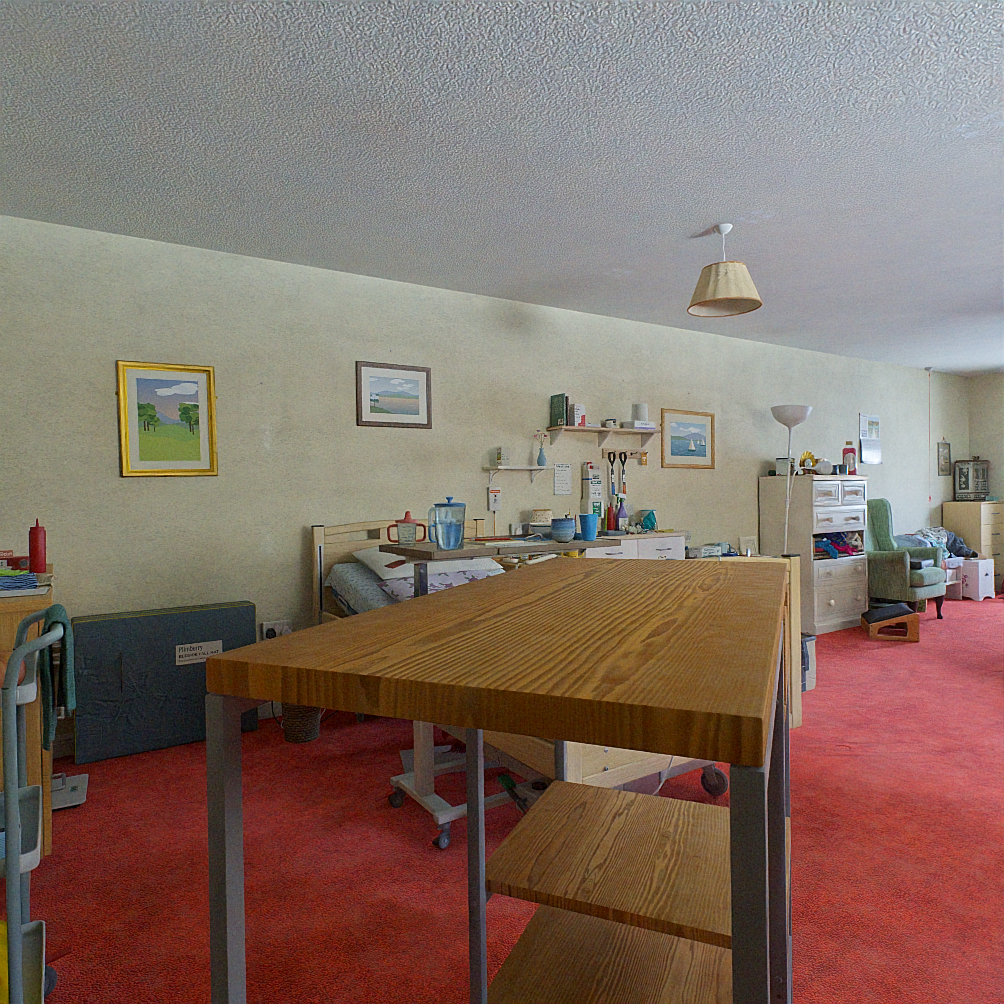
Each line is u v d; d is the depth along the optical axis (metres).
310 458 3.650
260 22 1.765
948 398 7.491
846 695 3.734
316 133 2.310
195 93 2.070
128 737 3.019
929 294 4.378
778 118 2.264
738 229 3.227
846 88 2.100
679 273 3.869
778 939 0.967
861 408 6.551
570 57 1.928
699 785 2.629
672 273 3.867
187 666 3.149
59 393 3.038
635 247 3.444
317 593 3.552
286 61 1.925
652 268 3.774
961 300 4.532
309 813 2.451
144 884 2.017
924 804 2.442
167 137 2.320
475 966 1.159
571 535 2.477
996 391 7.512
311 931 1.787
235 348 3.443
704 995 1.192
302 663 0.621
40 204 2.829
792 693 2.343
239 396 3.453
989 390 7.568
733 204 2.943
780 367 5.866
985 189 2.835
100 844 2.255
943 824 2.295
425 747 2.338
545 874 1.184
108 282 3.141
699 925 1.039
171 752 3.061
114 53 1.878
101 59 1.903
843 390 6.385
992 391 7.544
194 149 2.403
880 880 1.975
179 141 2.347
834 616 5.428
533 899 1.139
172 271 3.287
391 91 2.077
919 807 2.420
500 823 2.353
